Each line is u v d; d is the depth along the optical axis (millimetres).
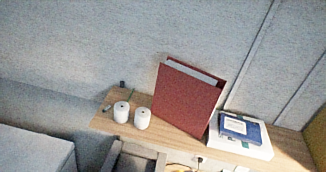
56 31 1077
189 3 888
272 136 1100
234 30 922
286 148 1051
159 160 1297
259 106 1136
